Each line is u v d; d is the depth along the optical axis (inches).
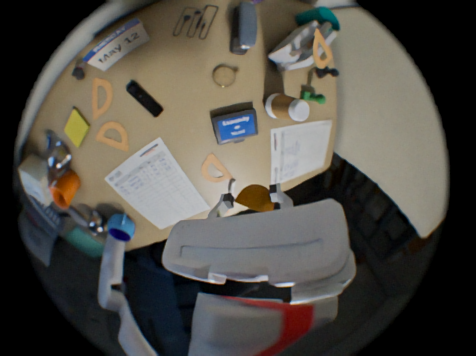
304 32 4.80
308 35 4.93
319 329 30.26
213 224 5.79
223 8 4.75
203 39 6.78
